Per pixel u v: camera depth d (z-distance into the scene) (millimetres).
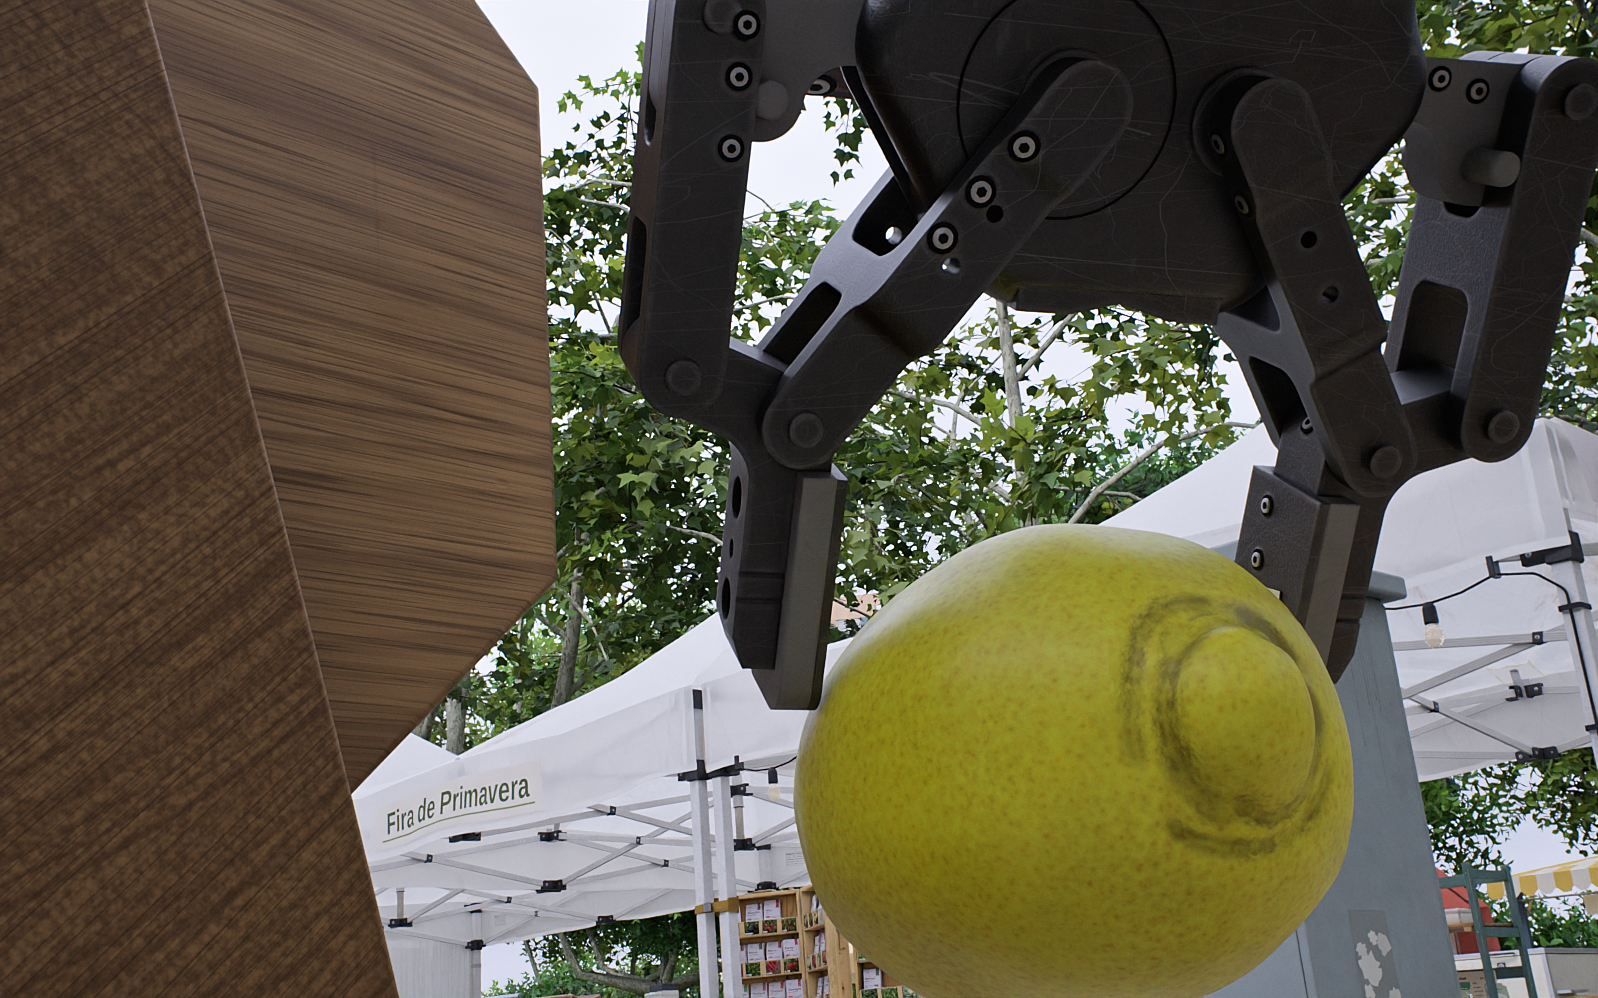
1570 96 253
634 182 250
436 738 20469
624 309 254
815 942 7191
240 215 322
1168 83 242
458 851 8795
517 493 348
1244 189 242
